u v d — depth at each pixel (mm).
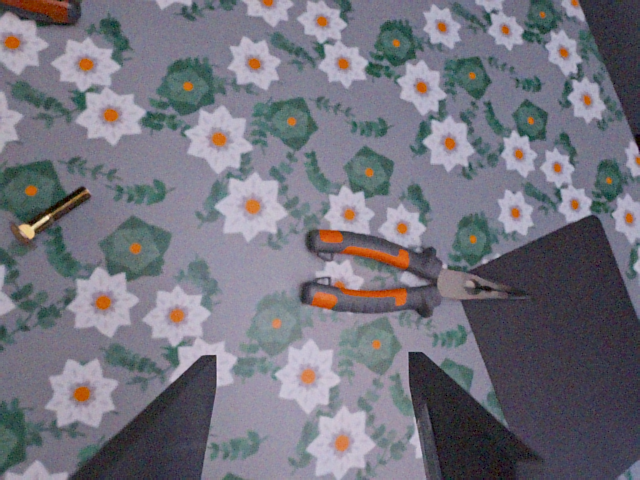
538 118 468
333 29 403
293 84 383
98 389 303
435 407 105
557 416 419
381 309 359
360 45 410
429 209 408
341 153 388
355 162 391
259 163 363
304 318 356
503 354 409
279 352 346
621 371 453
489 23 466
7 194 302
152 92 343
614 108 510
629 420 448
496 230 429
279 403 340
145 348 316
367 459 356
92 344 305
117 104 334
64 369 298
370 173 394
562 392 425
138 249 324
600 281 461
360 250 359
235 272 344
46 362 295
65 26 329
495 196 435
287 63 384
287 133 374
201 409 114
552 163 465
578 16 513
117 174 327
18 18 319
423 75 428
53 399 293
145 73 344
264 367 341
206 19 366
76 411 296
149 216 330
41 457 286
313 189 375
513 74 466
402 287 388
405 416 372
